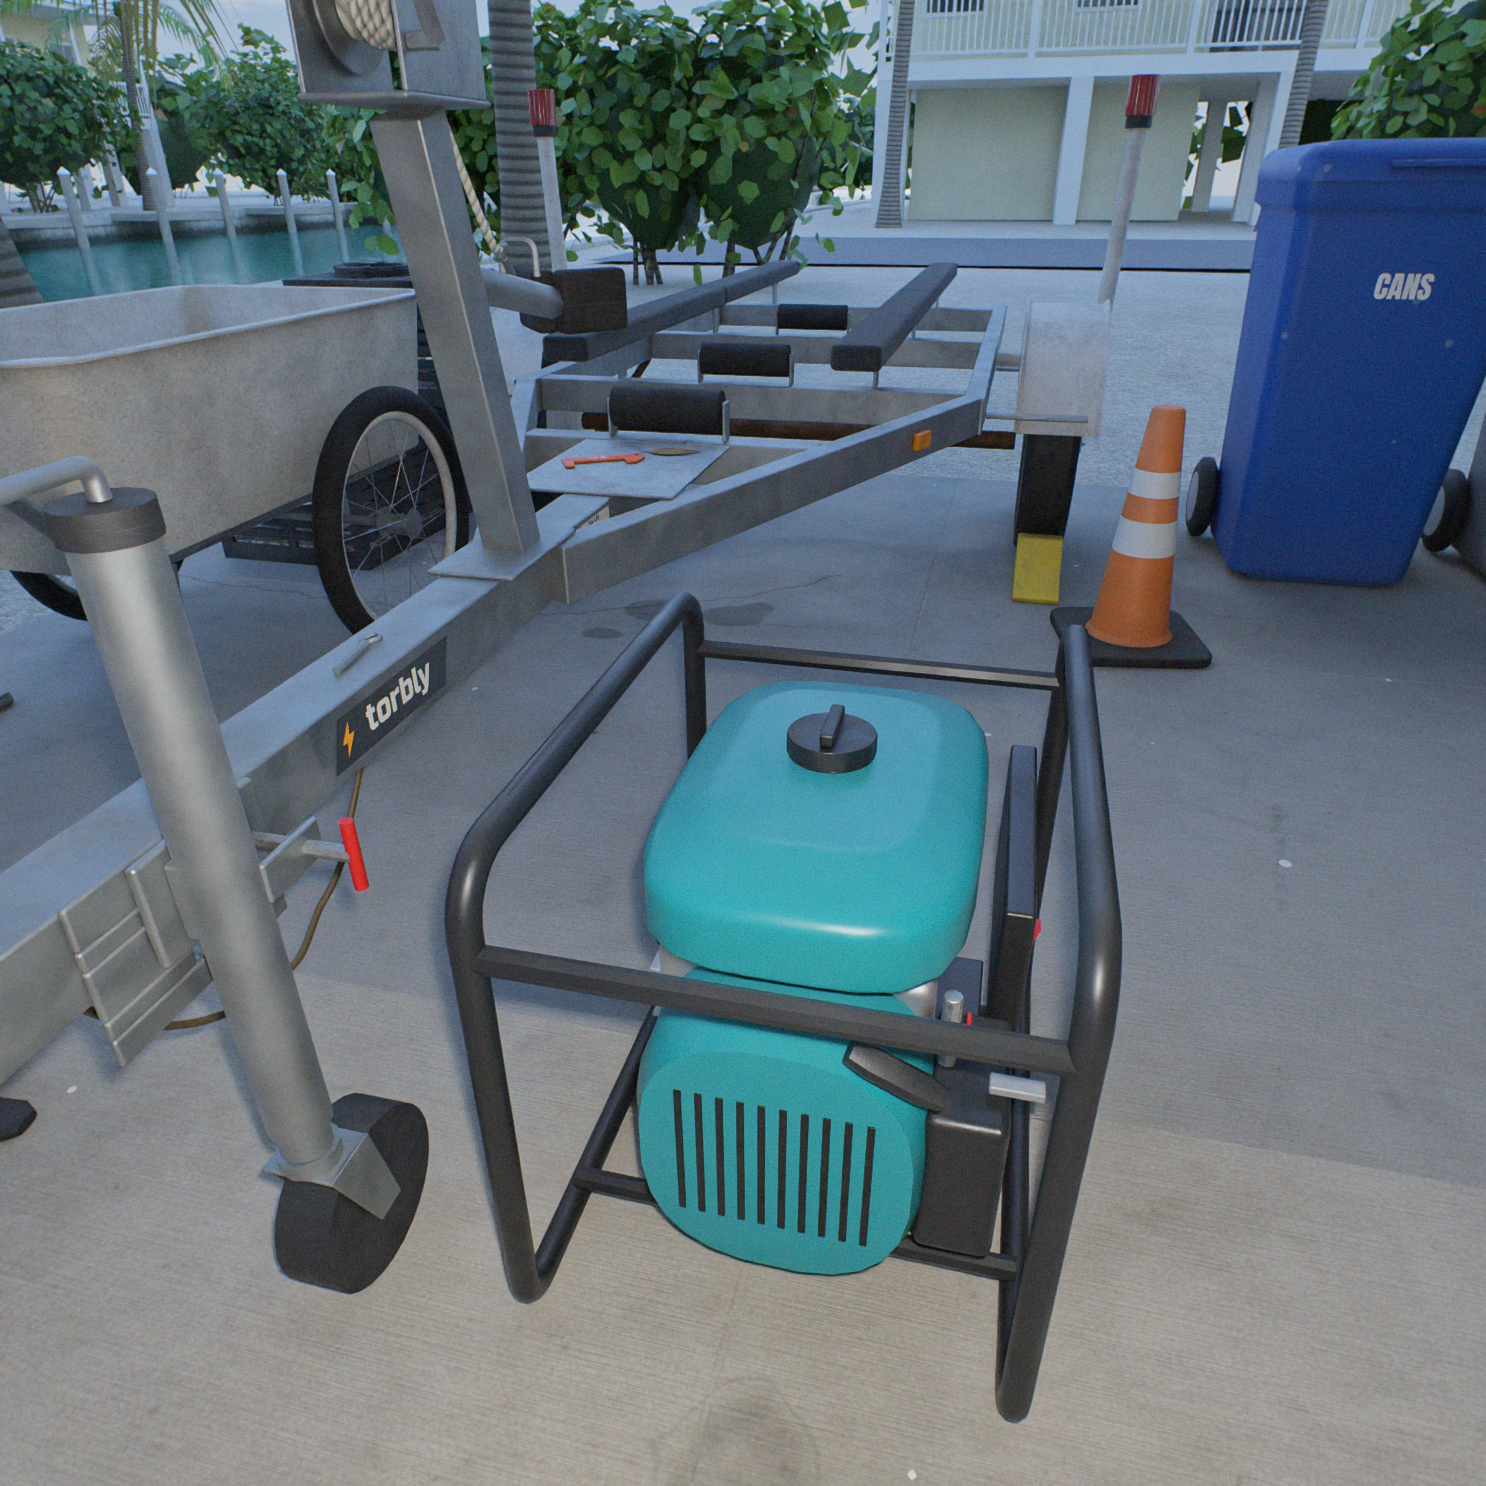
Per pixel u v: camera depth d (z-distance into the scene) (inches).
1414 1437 30.52
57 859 25.69
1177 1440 30.48
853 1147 29.42
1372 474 87.36
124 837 26.54
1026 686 41.29
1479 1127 40.42
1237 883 54.41
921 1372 32.25
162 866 25.88
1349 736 68.56
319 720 32.44
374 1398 31.64
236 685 76.33
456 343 39.95
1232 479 96.03
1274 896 53.41
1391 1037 44.65
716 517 55.74
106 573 21.62
